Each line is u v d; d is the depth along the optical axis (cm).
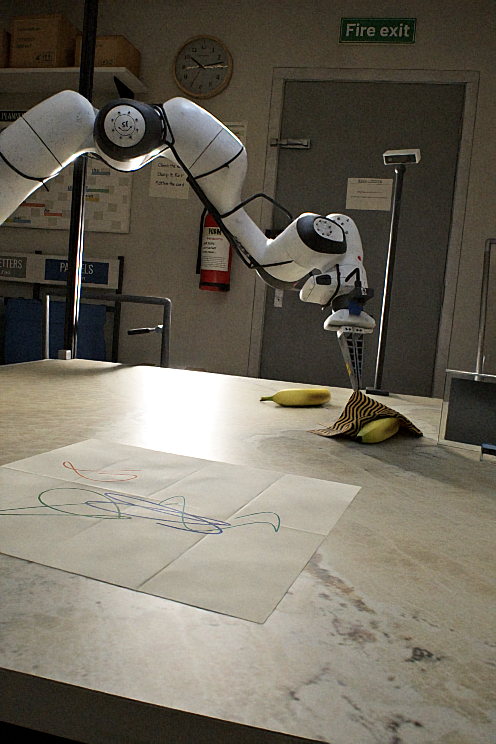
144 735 33.1
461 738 31.9
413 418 133.0
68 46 303.8
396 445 104.0
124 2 315.7
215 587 47.0
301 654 38.8
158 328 220.4
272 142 304.0
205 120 112.5
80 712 33.8
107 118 104.1
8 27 330.4
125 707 33.2
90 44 179.0
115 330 327.0
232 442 96.2
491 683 37.1
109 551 51.9
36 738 35.8
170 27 311.9
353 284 120.3
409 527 64.1
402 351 303.8
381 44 290.4
